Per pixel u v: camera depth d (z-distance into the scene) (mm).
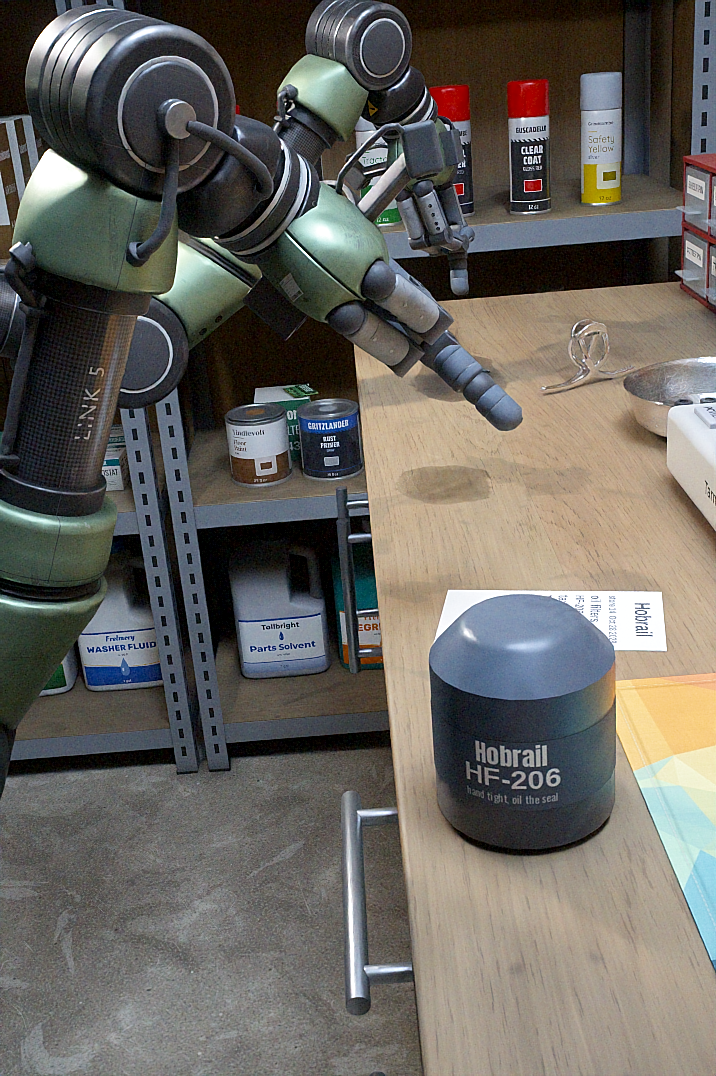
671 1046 426
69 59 527
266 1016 1707
